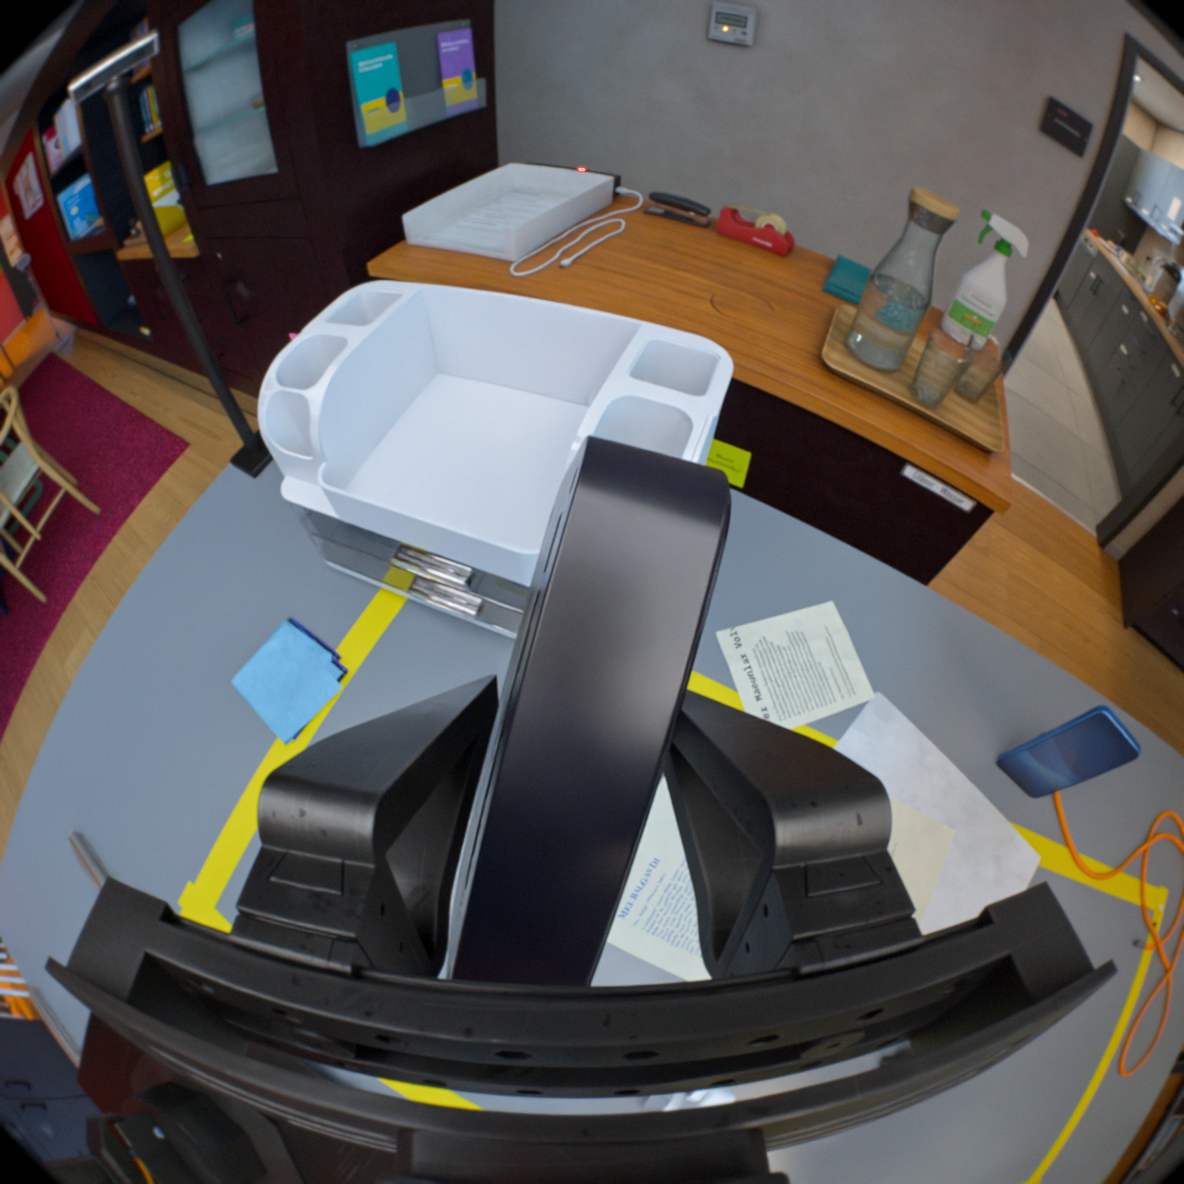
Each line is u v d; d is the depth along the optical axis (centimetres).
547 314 38.2
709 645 49.5
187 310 37.4
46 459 134.8
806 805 7.0
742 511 56.9
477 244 81.2
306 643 46.7
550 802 10.4
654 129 144.9
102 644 45.2
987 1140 22.8
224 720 43.1
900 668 49.1
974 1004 5.3
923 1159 23.5
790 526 56.3
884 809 7.0
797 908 6.2
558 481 41.3
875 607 52.2
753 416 75.0
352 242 79.9
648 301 73.5
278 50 39.0
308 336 35.6
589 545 10.5
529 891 10.3
